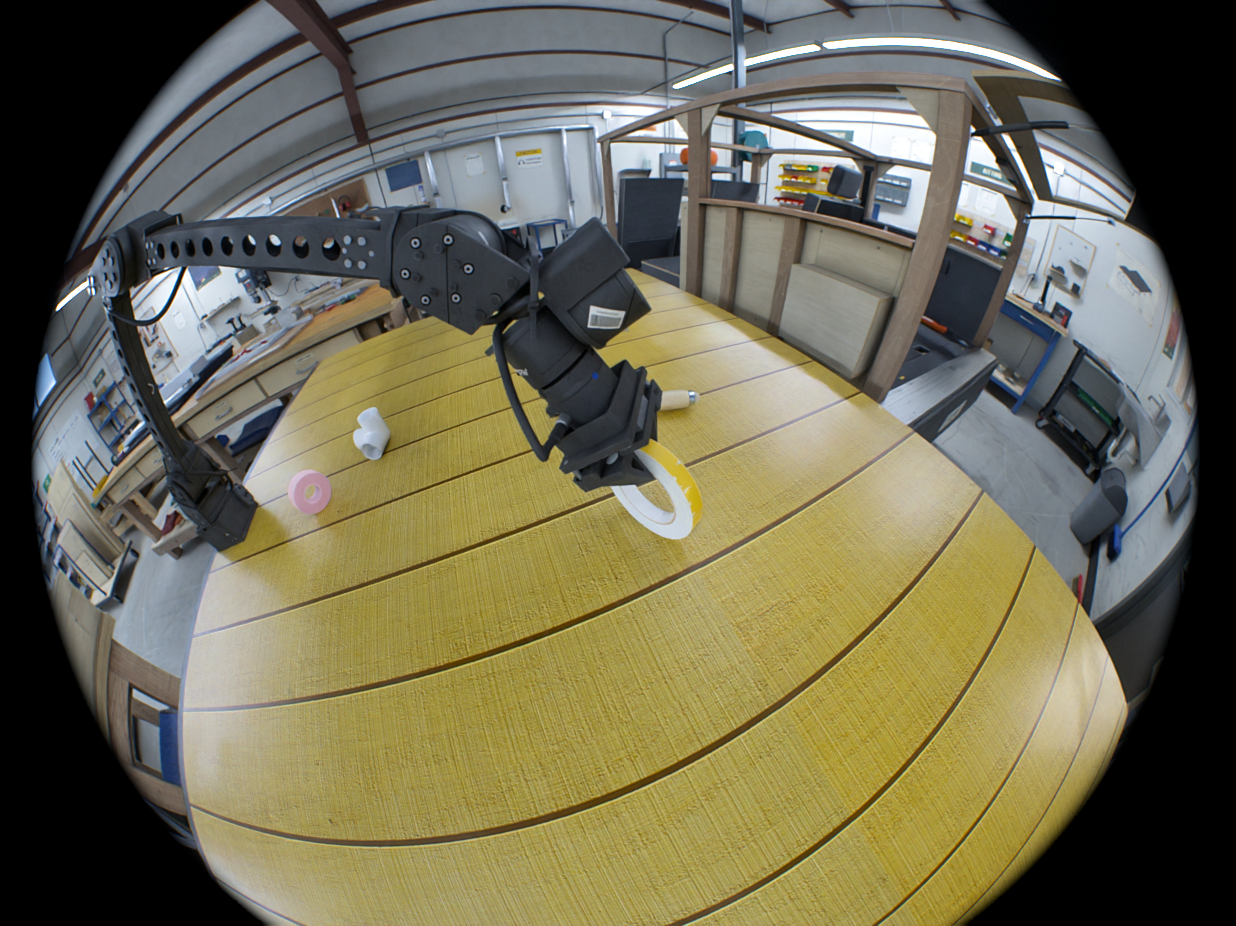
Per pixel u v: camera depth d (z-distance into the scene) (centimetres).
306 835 10.1
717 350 64.8
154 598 86.3
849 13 103.1
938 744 14.7
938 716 16.5
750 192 201.5
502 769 19.2
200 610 25.2
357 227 14.0
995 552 26.1
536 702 23.5
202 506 28.9
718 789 17.4
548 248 381.1
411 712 22.1
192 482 26.0
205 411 90.3
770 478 39.5
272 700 19.7
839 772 16.2
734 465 41.6
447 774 18.4
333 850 10.1
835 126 235.5
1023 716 11.8
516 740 21.1
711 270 128.1
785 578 29.9
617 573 32.3
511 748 20.5
